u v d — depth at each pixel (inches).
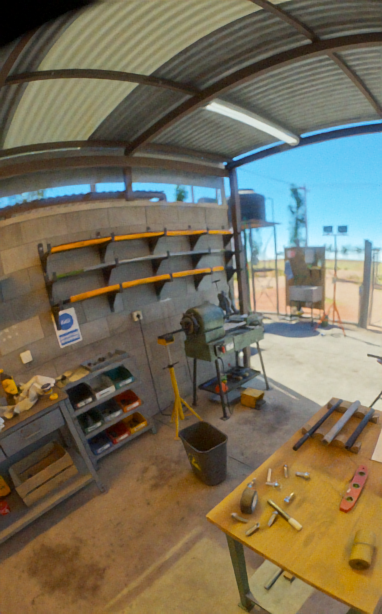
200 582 56.33
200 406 123.67
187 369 127.39
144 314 100.21
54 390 67.32
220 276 123.09
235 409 119.11
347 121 58.84
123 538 66.80
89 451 86.46
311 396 124.26
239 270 119.57
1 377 63.13
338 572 25.56
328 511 32.44
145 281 89.19
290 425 105.96
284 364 158.95
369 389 126.83
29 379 73.47
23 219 51.99
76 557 61.06
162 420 116.01
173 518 72.31
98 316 85.86
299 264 227.87
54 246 62.57
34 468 76.73
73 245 65.56
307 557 27.51
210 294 122.56
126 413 94.54
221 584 55.76
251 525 31.75
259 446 96.52
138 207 79.49
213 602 52.18
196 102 41.71
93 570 58.20
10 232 51.08
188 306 115.40
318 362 158.89
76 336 82.01
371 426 46.56
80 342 84.03
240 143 80.78
